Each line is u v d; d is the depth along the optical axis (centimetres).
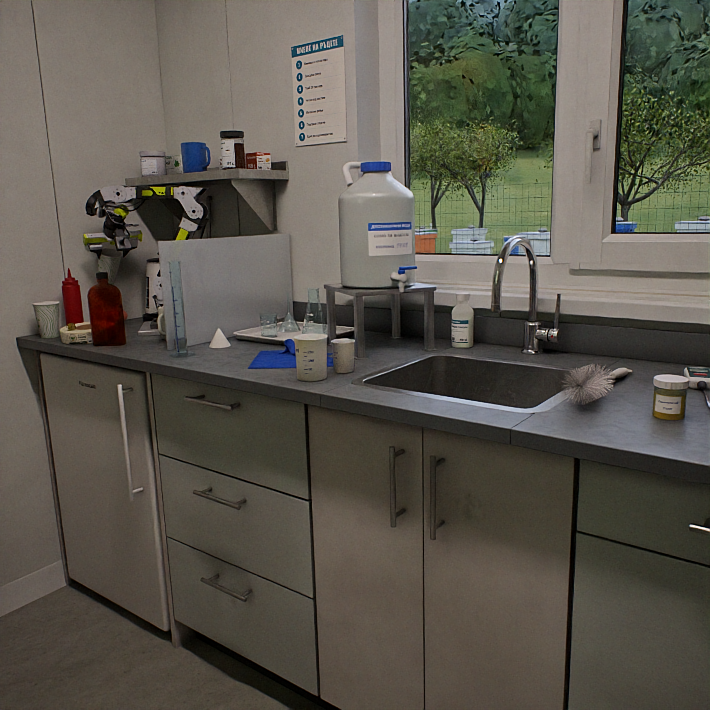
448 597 132.7
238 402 160.1
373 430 136.4
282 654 168.3
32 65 207.7
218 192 237.3
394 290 167.4
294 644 164.7
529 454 116.0
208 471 172.7
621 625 111.6
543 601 119.8
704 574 101.8
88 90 223.1
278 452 155.1
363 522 142.9
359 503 142.6
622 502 107.5
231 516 170.4
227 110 227.1
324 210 209.7
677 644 106.4
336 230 208.3
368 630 148.1
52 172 216.8
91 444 205.3
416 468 131.5
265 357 172.0
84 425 205.7
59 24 213.0
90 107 224.3
